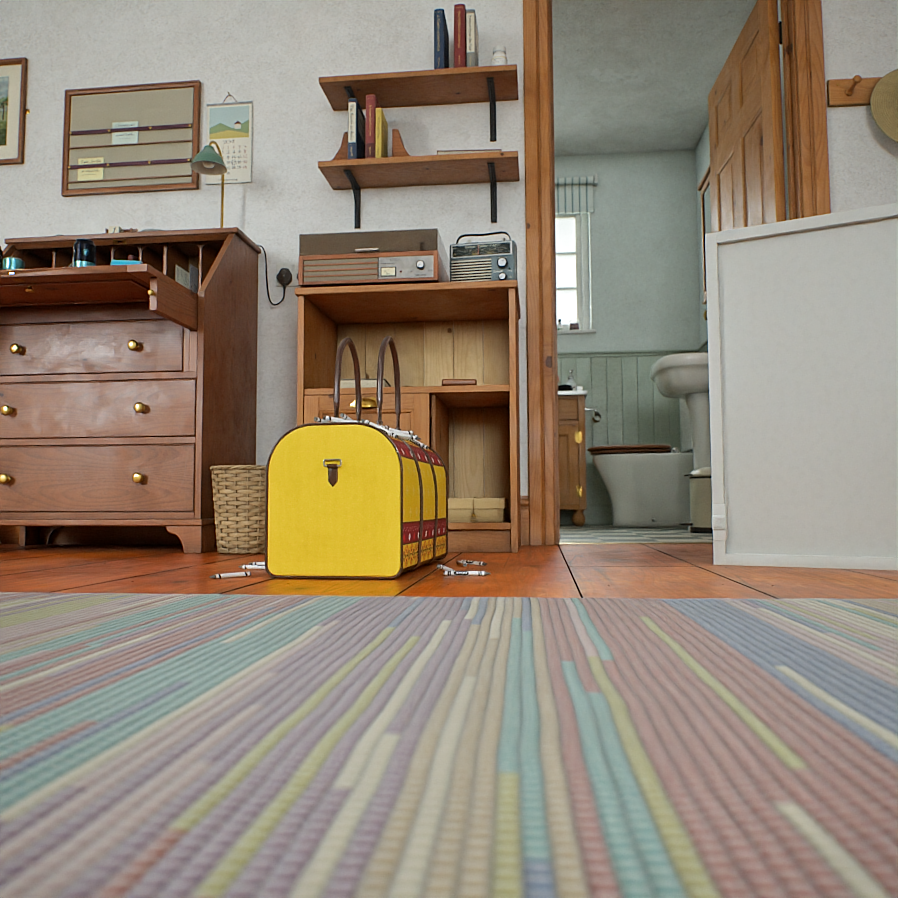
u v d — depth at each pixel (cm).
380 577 148.2
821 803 35.8
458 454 267.9
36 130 297.1
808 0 266.0
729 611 99.1
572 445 470.7
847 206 262.3
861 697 55.3
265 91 287.8
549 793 37.5
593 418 480.0
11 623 91.4
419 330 272.2
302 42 287.4
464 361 269.7
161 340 235.7
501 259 235.8
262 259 283.8
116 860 30.5
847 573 155.4
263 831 33.2
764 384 178.0
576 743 45.3
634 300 509.1
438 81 264.2
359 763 42.0
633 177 514.3
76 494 235.6
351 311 256.9
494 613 98.8
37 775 39.9
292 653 73.0
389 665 67.2
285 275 279.3
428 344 271.5
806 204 262.8
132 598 115.3
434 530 180.1
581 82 428.5
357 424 150.9
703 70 416.4
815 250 174.2
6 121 298.0
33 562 194.8
